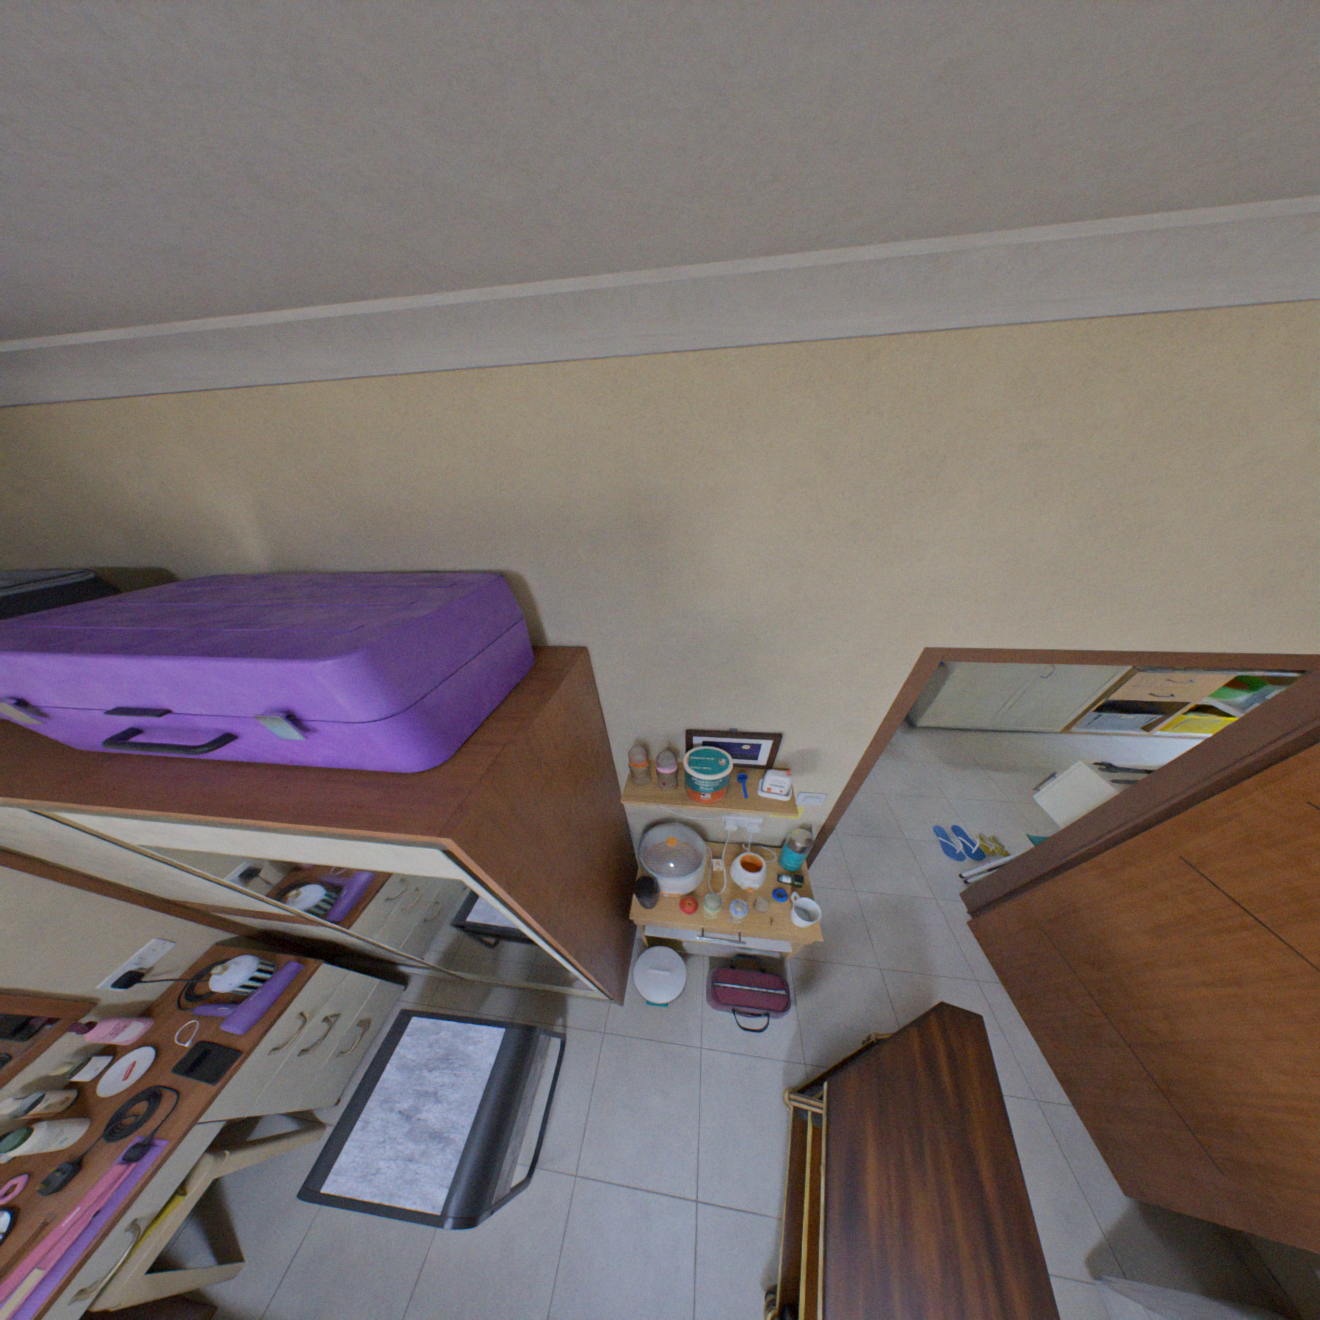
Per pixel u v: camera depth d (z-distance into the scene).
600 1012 1.637
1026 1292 0.660
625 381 0.537
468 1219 0.905
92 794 0.517
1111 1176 1.220
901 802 2.567
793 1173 1.155
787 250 0.392
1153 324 0.443
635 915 1.316
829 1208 0.742
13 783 0.543
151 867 0.883
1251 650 0.713
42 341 0.533
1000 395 0.502
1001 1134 0.814
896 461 0.567
